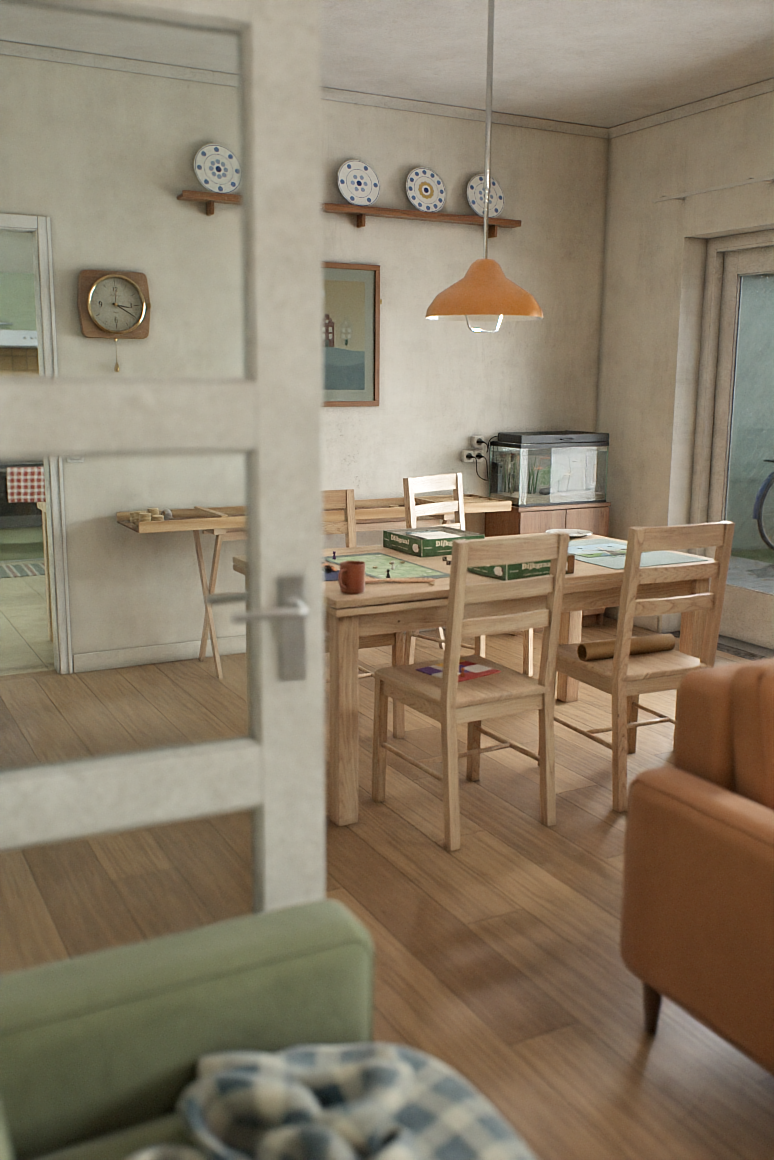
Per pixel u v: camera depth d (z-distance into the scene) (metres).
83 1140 1.424
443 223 5.669
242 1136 1.349
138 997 1.443
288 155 1.584
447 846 3.243
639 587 3.849
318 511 1.703
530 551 3.174
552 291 6.066
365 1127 1.290
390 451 5.750
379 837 3.322
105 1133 1.437
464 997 2.467
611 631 6.057
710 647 3.616
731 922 2.011
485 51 4.614
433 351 5.771
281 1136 1.275
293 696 1.741
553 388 6.182
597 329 6.259
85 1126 1.421
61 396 1.507
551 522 5.891
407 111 5.464
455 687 3.178
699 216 5.515
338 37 4.438
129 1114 1.448
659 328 5.839
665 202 5.721
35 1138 1.390
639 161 5.870
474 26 4.287
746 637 5.757
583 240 6.107
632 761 3.998
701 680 2.227
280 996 1.532
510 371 6.024
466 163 5.673
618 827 3.408
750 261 5.523
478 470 6.035
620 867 3.129
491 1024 2.364
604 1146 1.991
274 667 1.718
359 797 3.637
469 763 3.790
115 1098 1.433
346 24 4.273
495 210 5.726
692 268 5.684
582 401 6.296
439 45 4.535
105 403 1.535
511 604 3.593
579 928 2.780
